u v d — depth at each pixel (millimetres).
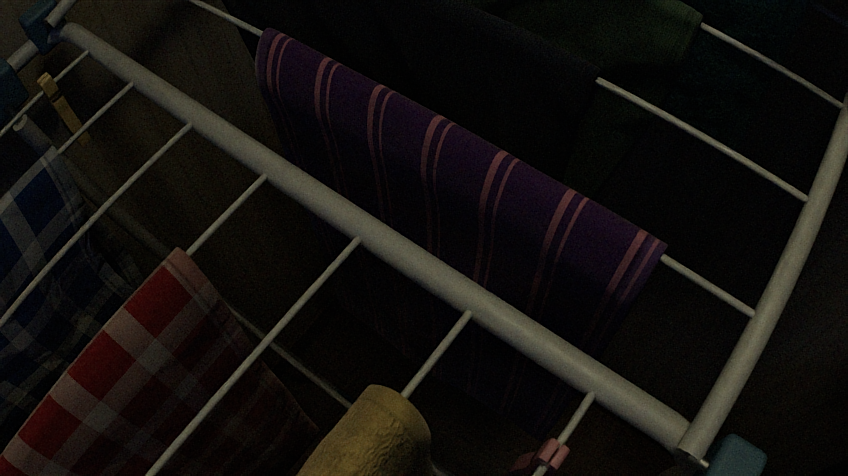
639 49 320
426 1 320
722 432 907
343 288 573
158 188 673
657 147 574
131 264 476
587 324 320
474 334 438
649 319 812
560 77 297
